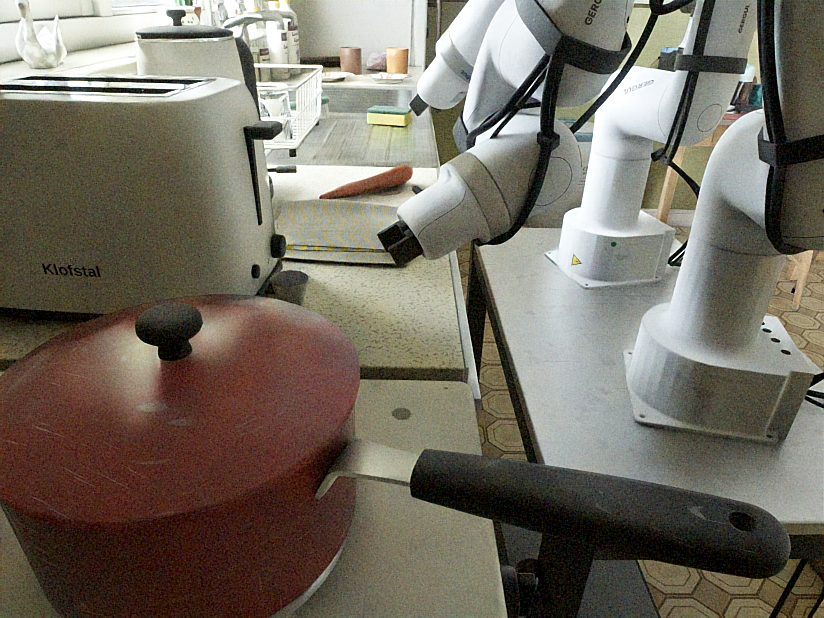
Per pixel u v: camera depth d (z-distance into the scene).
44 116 0.411
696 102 0.620
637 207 0.782
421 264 0.628
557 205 2.883
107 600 0.228
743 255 0.472
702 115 0.629
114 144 0.415
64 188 0.433
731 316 0.498
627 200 0.768
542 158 0.451
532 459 0.543
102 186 0.430
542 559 0.493
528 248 0.919
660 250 0.795
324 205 0.732
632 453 0.508
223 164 0.447
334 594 0.284
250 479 0.217
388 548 0.308
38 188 0.434
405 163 1.008
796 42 0.317
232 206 0.465
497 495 0.216
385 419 0.402
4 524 0.315
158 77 0.515
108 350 0.272
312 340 0.294
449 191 0.471
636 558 0.464
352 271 0.608
